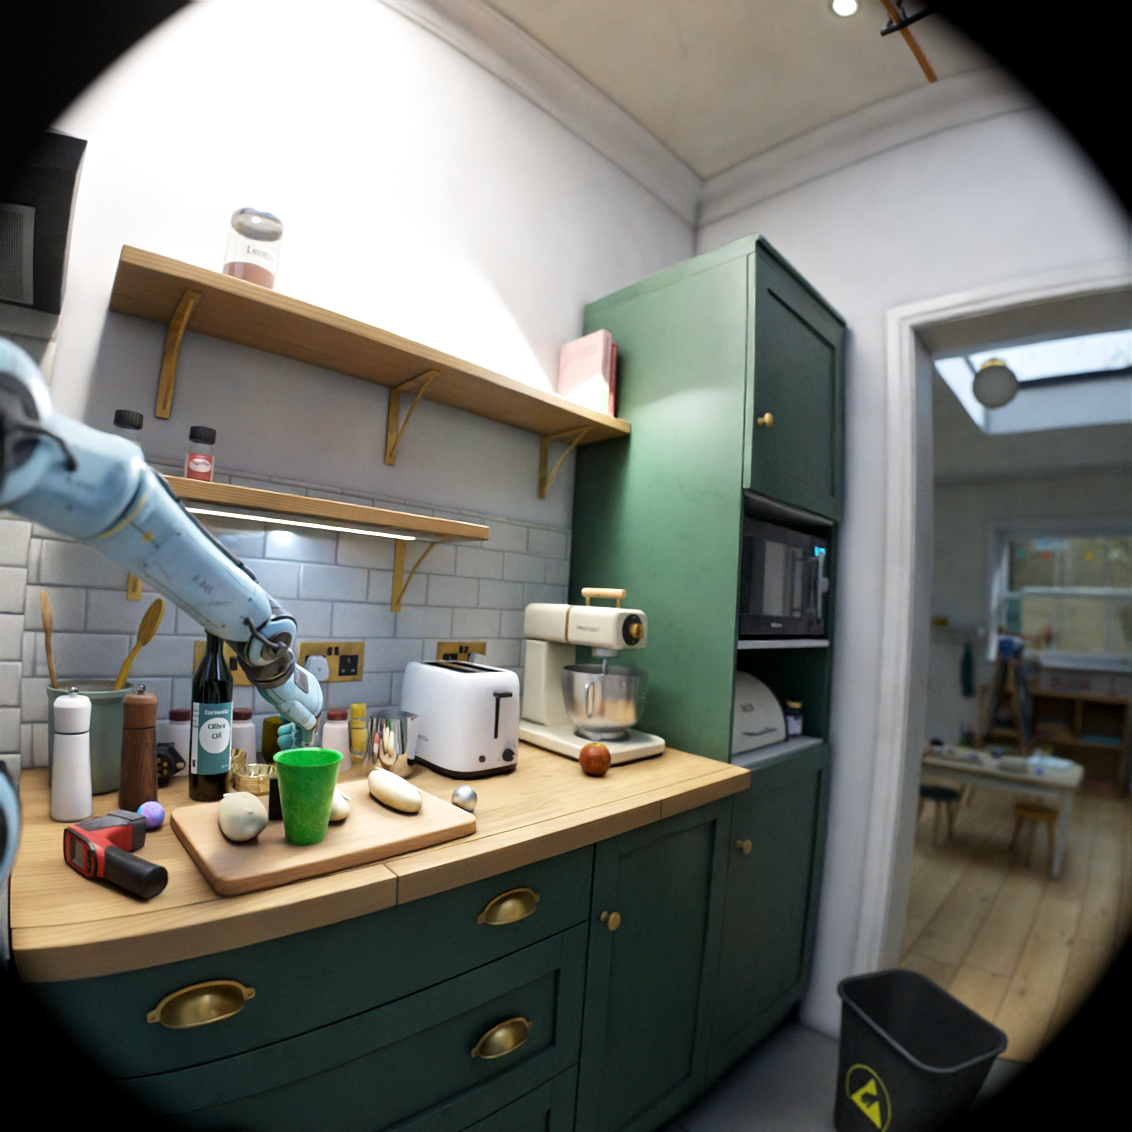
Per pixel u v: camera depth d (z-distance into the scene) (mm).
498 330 1549
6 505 326
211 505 924
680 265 1505
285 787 684
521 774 1135
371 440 1309
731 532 1345
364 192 1277
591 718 1283
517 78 1551
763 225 1973
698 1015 1226
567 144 1716
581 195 1759
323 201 1212
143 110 945
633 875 1067
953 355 2824
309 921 609
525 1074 877
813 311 1567
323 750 756
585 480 1709
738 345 1364
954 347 1669
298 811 684
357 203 1266
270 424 1157
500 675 1137
